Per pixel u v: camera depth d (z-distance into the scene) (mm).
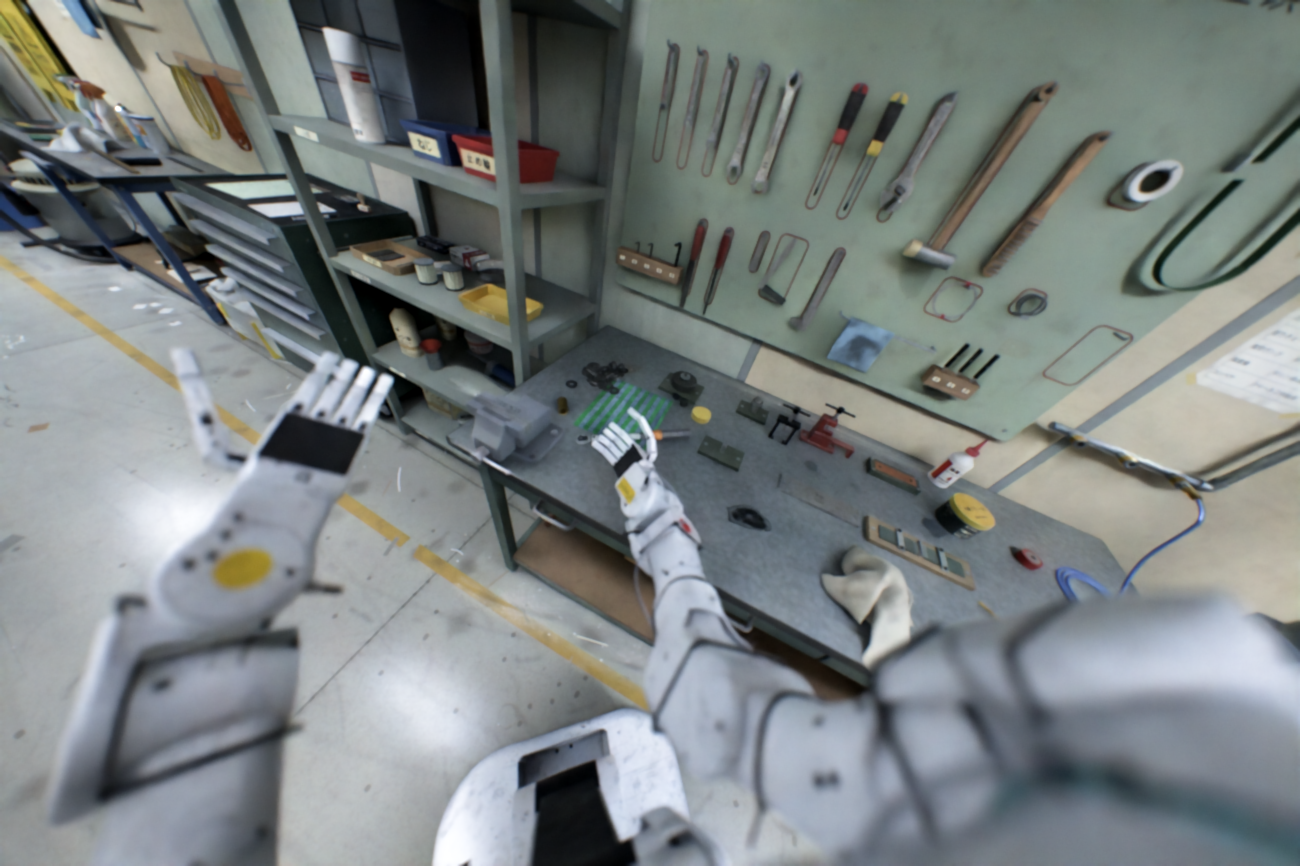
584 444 840
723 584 652
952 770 93
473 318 1006
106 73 1748
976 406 914
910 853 81
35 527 1093
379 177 1363
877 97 668
